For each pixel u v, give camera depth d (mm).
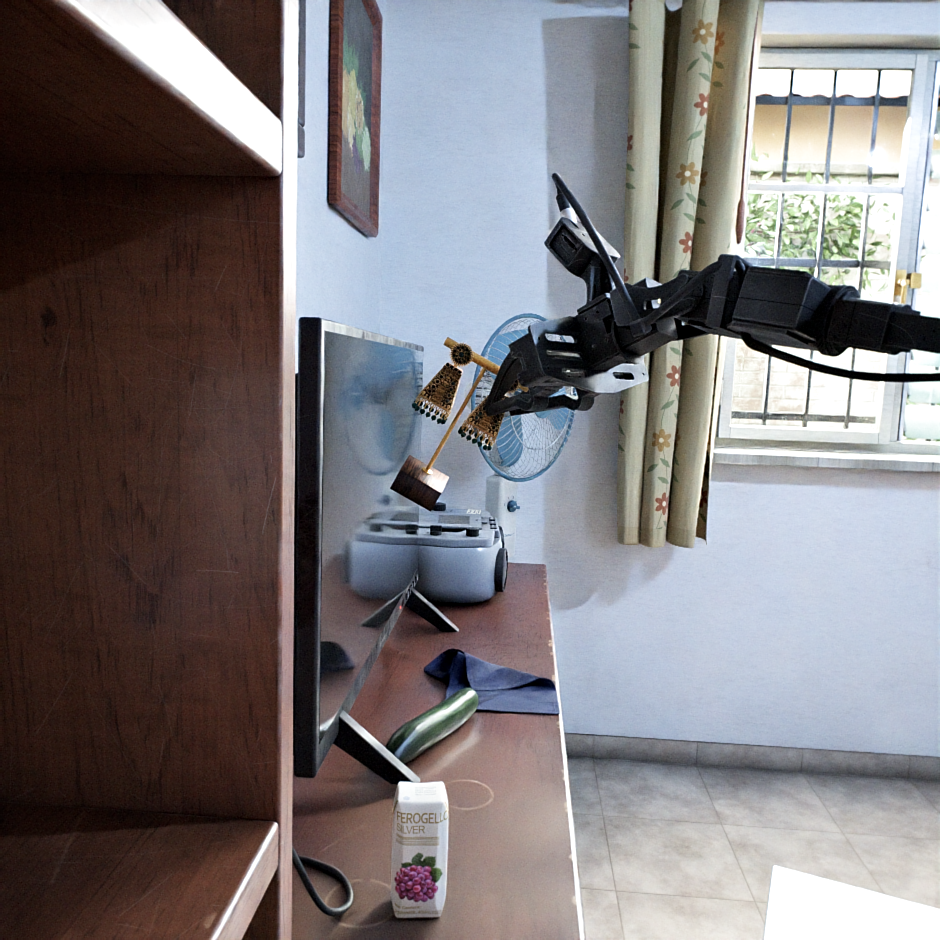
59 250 325
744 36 1929
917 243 2254
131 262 323
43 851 321
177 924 282
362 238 2011
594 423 2292
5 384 334
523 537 2348
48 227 324
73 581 342
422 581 1506
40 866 311
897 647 2309
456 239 2256
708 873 1869
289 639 351
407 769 871
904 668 2315
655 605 2345
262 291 321
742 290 518
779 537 2294
